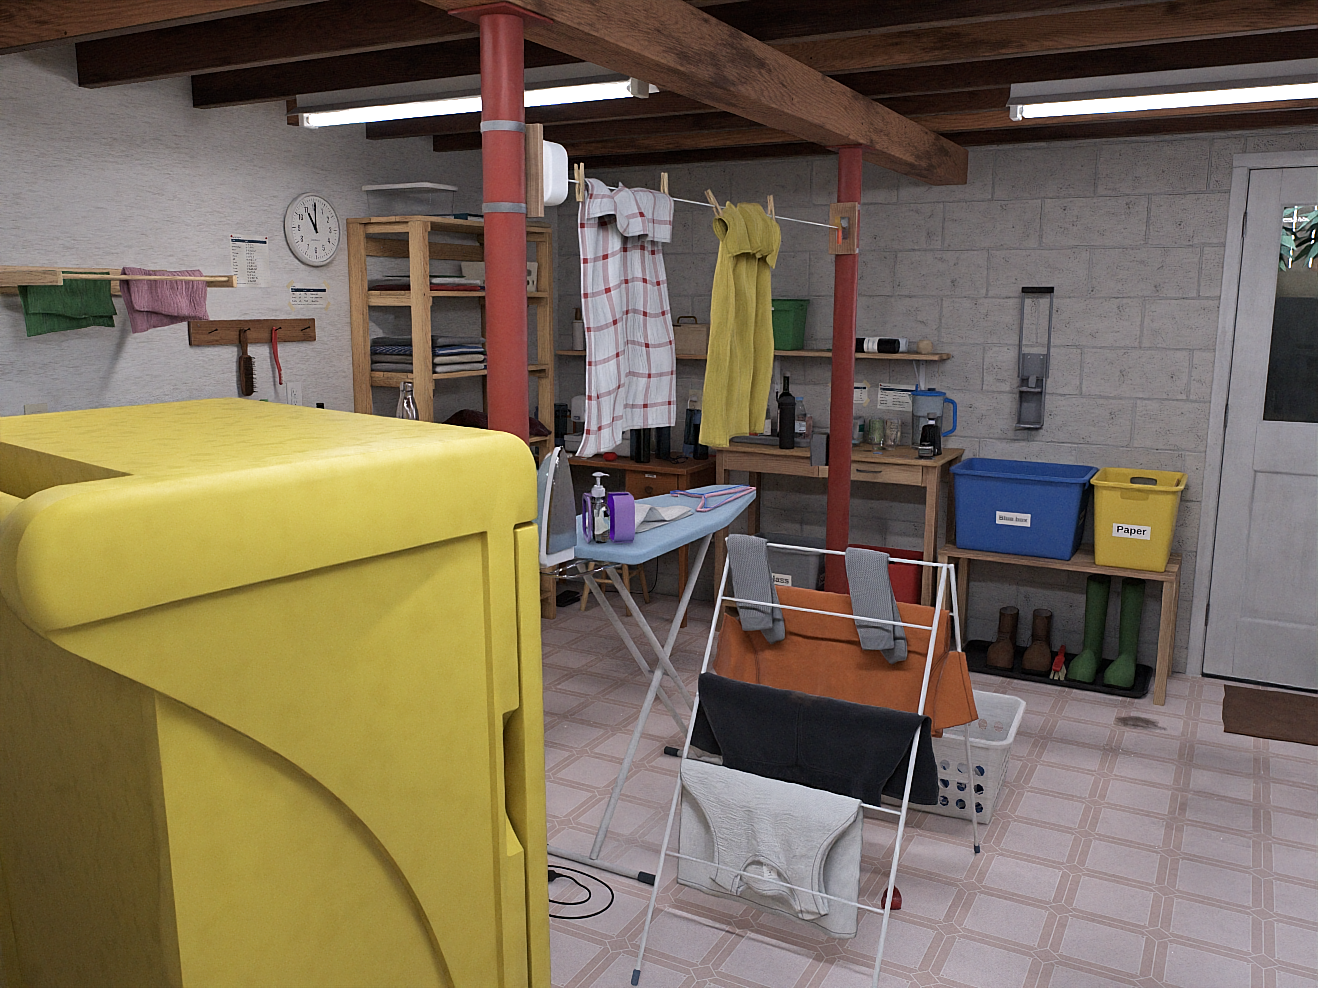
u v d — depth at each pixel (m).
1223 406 4.212
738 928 2.622
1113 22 2.645
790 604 2.669
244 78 3.489
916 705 2.554
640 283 2.386
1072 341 4.451
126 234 3.448
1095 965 2.484
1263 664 4.290
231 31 2.937
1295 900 2.759
